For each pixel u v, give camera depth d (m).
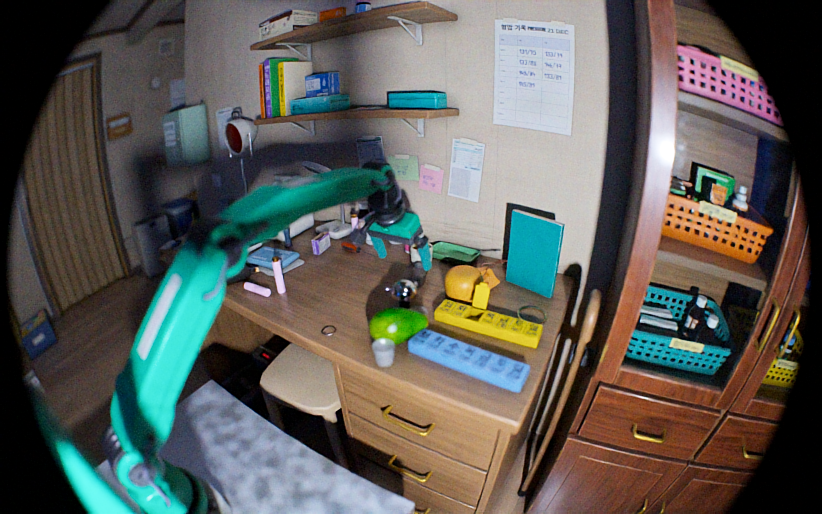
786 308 0.345
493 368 0.609
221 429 0.663
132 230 2.549
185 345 0.379
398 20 0.782
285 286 0.931
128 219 2.487
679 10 0.471
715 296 0.703
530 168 0.896
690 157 0.630
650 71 0.386
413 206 1.138
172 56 2.342
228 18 1.203
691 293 0.746
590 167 0.807
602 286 0.912
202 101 1.508
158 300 0.392
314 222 1.362
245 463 0.593
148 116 2.375
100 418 1.203
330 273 0.991
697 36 0.478
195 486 0.432
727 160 0.568
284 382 1.034
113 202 2.301
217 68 1.364
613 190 0.797
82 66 1.590
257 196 0.476
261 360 1.535
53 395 1.222
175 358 0.369
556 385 1.120
